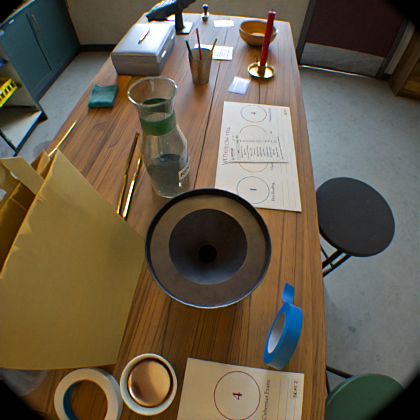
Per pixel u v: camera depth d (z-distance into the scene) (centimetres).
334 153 193.1
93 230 30.7
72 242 26.8
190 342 39.6
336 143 199.0
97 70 254.8
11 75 169.7
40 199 21.7
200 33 95.3
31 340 20.8
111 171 57.9
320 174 181.8
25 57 193.8
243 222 34.4
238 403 34.6
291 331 31.7
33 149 194.3
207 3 219.2
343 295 136.4
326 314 131.1
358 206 83.1
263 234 33.4
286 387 35.7
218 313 42.0
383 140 202.8
